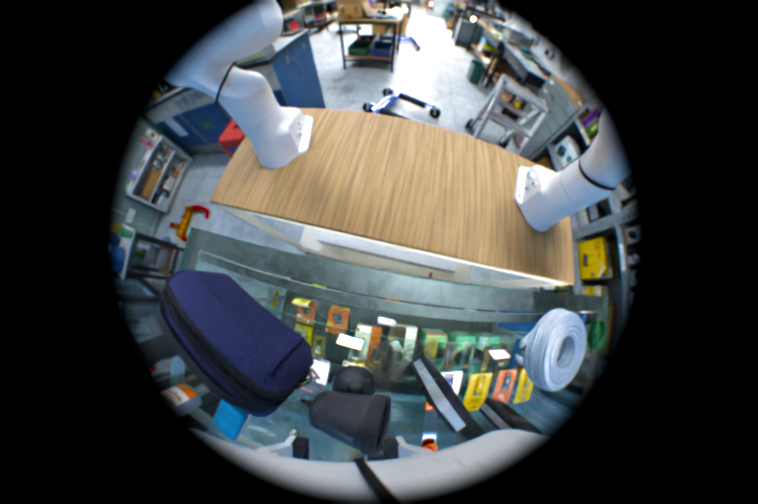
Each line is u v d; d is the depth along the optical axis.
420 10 3.738
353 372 0.231
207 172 1.470
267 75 0.738
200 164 1.508
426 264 0.990
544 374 0.182
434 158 0.444
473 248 0.381
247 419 0.199
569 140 0.839
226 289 0.204
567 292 0.933
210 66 0.152
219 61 0.153
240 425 0.180
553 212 0.323
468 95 1.813
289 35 0.721
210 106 0.905
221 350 0.128
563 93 0.770
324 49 2.210
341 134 0.464
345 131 0.468
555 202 0.306
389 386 0.239
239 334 0.150
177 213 1.343
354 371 0.233
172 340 0.112
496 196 0.419
